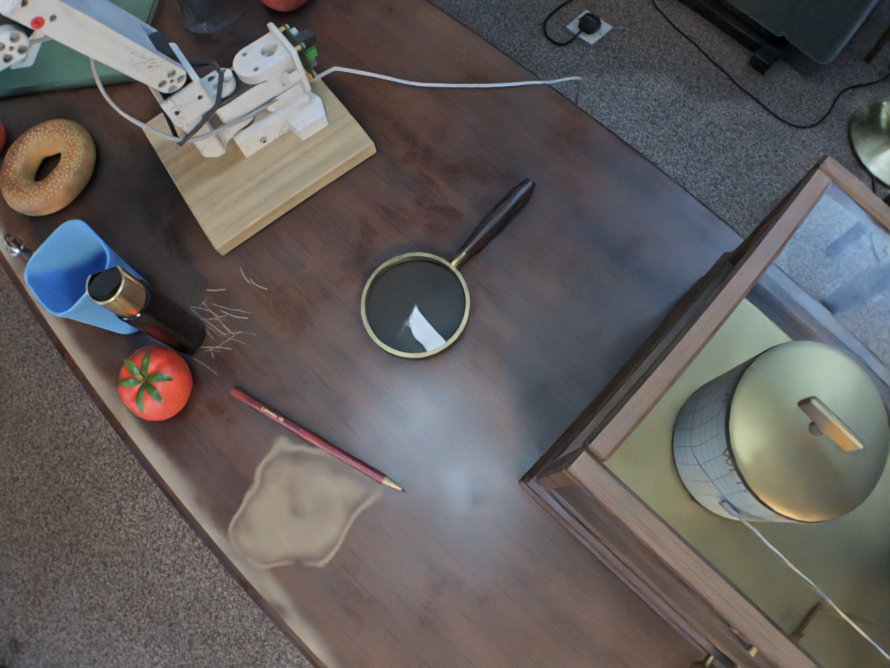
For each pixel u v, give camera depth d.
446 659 0.415
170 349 0.463
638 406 0.252
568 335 0.479
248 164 0.517
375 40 0.572
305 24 0.583
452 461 0.456
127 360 0.444
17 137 0.567
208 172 0.517
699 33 1.449
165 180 0.539
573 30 1.451
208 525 0.449
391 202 0.520
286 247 0.512
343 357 0.483
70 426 1.231
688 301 0.411
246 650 1.088
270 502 0.452
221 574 1.132
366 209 0.519
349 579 0.434
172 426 0.473
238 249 0.514
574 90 1.409
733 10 1.469
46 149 0.536
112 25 0.337
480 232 0.491
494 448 0.457
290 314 0.495
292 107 0.507
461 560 0.435
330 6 0.589
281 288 0.502
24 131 0.569
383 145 0.536
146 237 0.523
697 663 0.370
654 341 0.404
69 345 0.497
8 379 1.269
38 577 1.138
